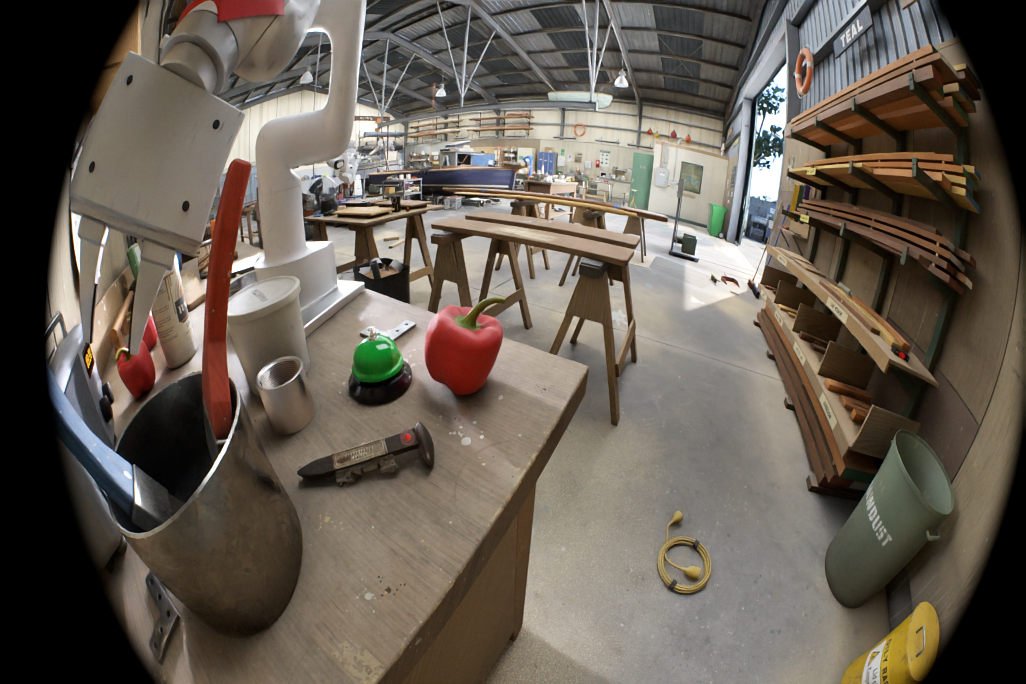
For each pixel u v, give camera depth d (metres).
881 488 0.546
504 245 2.274
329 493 0.190
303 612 0.109
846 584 0.547
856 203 1.472
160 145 0.058
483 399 0.311
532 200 3.094
